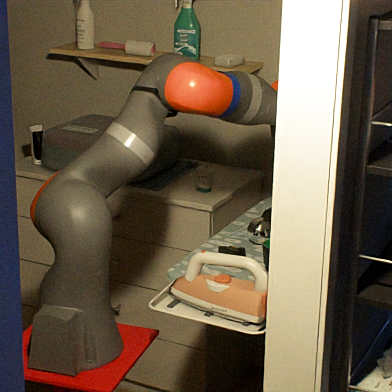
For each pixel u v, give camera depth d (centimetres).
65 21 369.1
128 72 362.9
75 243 216.8
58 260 220.7
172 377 339.2
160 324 334.7
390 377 208.4
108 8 358.6
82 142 332.5
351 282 192.2
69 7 366.4
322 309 183.8
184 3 330.8
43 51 378.0
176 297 230.0
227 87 228.1
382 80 197.0
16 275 87.1
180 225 318.5
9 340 87.9
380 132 203.0
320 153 173.9
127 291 337.1
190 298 226.9
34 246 350.8
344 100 171.1
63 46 358.4
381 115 201.2
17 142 397.8
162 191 322.3
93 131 338.5
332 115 170.7
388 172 182.0
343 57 167.0
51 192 221.0
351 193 190.5
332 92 169.4
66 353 222.8
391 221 226.6
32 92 386.5
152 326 336.6
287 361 190.5
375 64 177.4
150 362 341.8
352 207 187.3
